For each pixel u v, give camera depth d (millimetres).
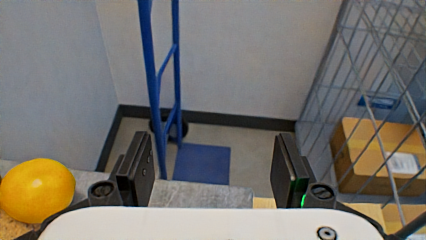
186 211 83
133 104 1566
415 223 509
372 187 1166
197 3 1098
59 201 244
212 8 1110
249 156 1523
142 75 1403
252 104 1500
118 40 1253
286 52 1240
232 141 1578
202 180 1414
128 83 1450
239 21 1145
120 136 1560
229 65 1321
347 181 1153
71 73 1004
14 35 668
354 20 1086
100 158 1355
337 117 1520
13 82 691
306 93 1411
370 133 1231
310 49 1215
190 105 1540
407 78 1272
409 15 961
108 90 1392
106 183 118
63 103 971
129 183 120
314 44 1194
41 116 841
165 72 1380
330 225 79
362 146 1183
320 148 1368
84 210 83
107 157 1450
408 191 1178
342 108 1466
